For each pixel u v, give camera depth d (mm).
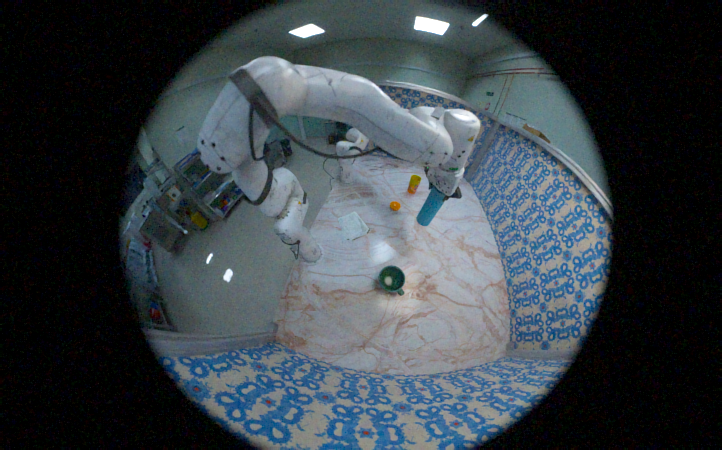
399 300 508
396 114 126
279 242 1612
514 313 375
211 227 1655
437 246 666
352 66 1894
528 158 384
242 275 1276
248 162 187
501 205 668
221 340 141
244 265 1359
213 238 1525
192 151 839
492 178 762
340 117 155
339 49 1452
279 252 1528
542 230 325
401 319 460
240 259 1397
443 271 584
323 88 108
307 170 2648
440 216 795
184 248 1276
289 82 69
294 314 444
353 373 303
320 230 693
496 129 608
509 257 542
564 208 190
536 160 326
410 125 132
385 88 675
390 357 367
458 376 245
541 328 176
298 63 1716
